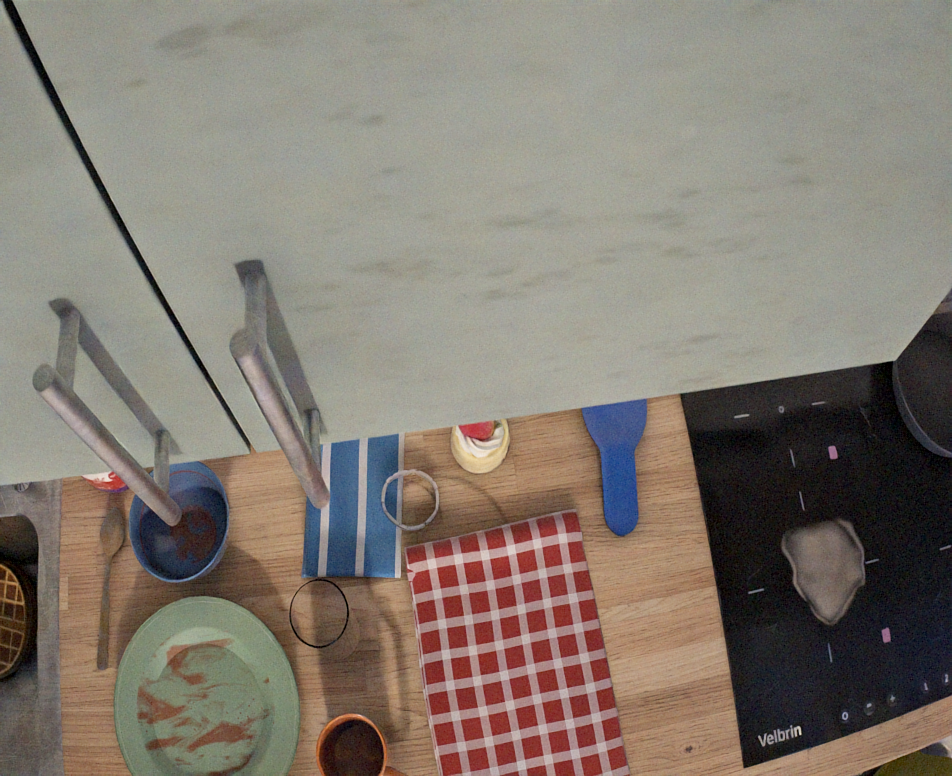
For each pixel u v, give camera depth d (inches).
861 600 38.29
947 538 39.23
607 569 39.71
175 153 10.46
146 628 37.74
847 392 42.61
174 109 9.76
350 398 17.60
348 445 42.23
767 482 40.85
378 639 38.67
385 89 10.16
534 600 39.02
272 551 40.32
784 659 37.42
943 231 14.58
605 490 40.62
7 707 43.21
